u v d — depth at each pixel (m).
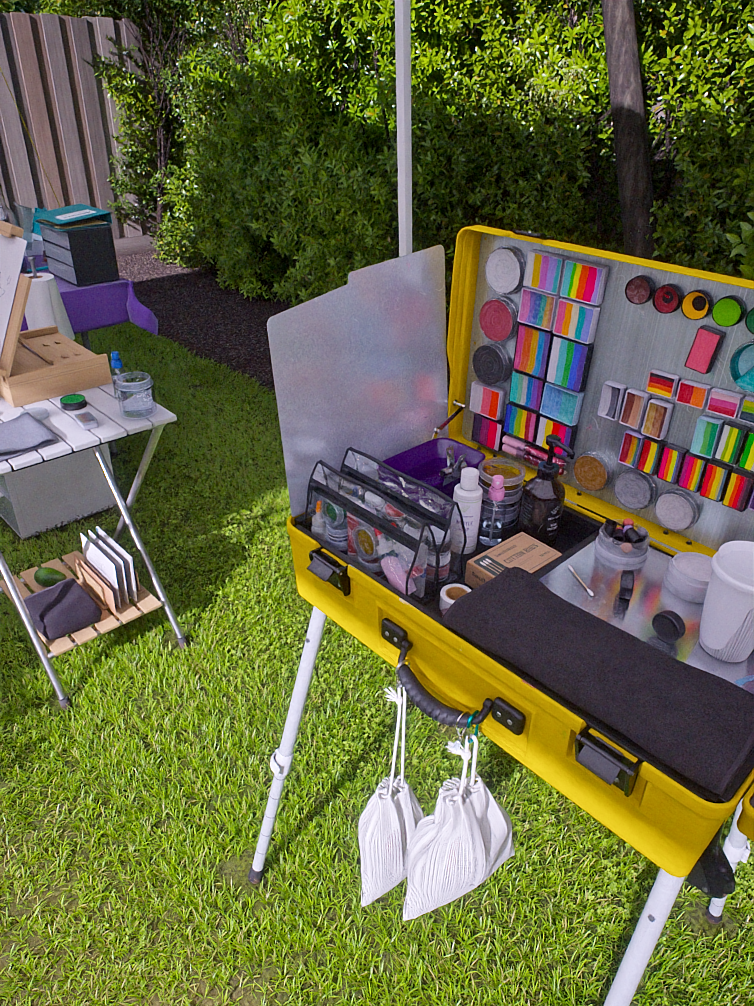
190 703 1.905
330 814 1.613
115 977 1.332
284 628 2.169
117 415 1.701
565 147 3.247
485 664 0.885
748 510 1.024
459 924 1.433
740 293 0.932
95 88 5.528
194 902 1.451
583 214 3.567
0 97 5.123
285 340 1.032
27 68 5.168
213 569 2.398
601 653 0.860
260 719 1.866
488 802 1.017
